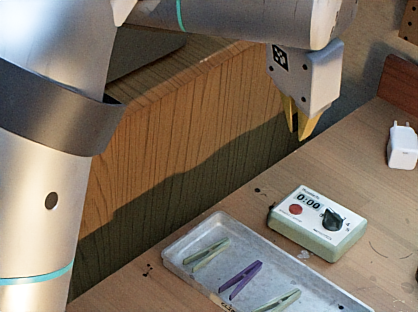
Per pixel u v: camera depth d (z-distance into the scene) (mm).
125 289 1167
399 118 1405
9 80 349
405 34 1371
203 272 1184
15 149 360
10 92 350
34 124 358
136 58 1187
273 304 1131
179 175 1374
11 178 363
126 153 1247
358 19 1455
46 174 371
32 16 348
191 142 1347
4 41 346
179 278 1179
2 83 349
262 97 1418
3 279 378
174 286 1169
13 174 363
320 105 945
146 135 1257
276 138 1524
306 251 1205
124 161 1254
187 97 1275
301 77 919
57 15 352
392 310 1137
